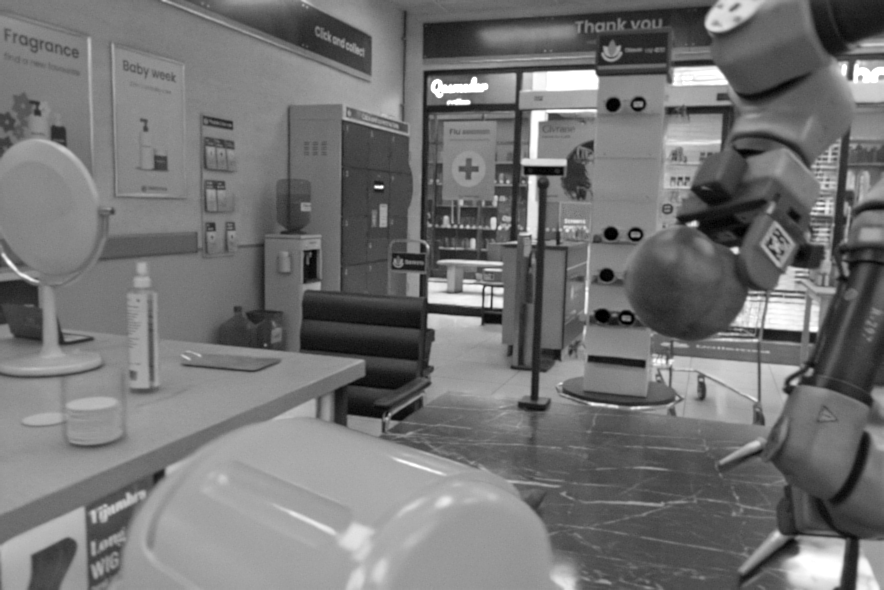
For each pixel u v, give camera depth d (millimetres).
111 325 4403
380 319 2381
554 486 1128
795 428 693
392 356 2369
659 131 2018
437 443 1318
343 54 6840
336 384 1305
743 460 1269
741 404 4793
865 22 543
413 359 2349
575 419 1492
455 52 8035
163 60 4661
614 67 2028
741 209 590
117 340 1538
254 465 365
